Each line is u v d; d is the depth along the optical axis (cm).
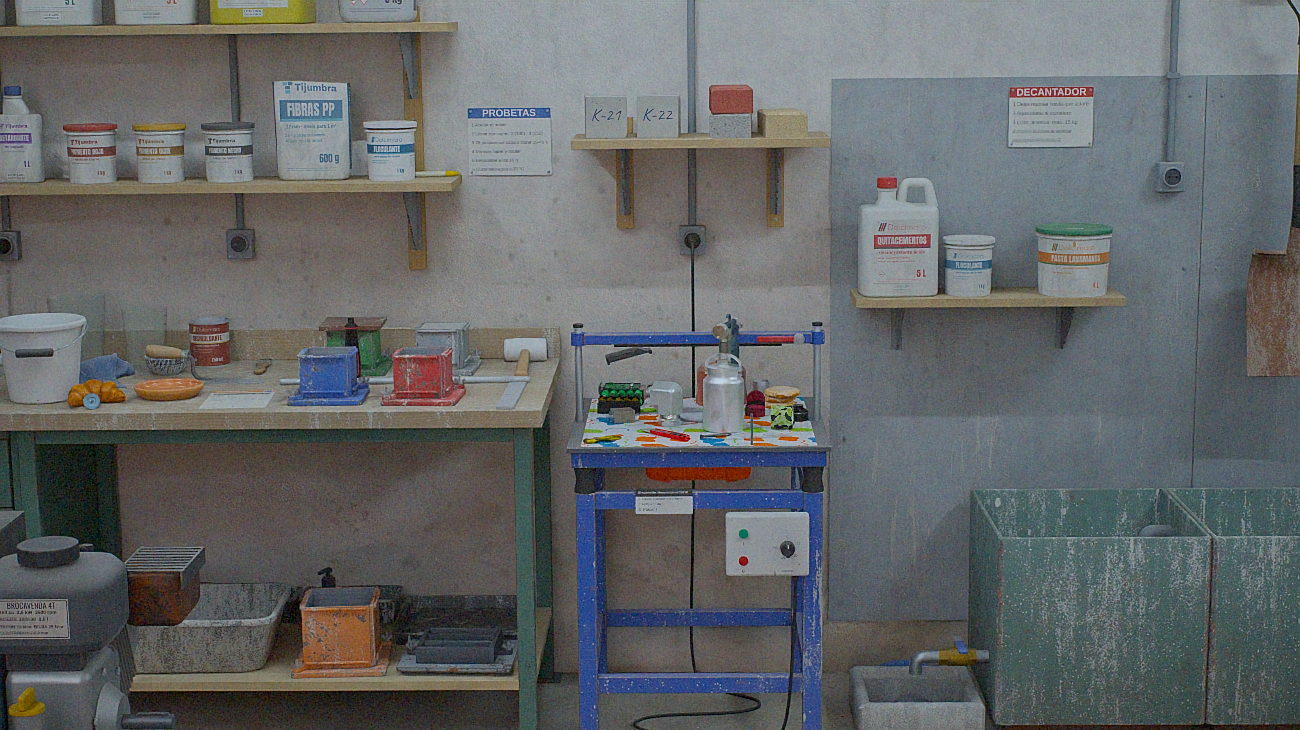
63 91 516.7
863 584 534.7
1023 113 512.3
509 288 523.3
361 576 537.4
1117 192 515.7
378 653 484.1
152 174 499.3
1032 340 522.7
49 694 251.6
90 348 524.0
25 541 255.3
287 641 504.1
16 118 500.1
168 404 466.3
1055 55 510.6
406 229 521.2
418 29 486.1
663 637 538.7
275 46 513.8
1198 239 517.4
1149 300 520.3
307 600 482.0
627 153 513.7
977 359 523.8
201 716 510.0
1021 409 525.8
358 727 501.0
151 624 265.0
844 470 529.5
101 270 524.5
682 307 523.4
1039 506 526.4
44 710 244.3
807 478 465.4
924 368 524.4
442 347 472.3
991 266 507.2
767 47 511.5
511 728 499.2
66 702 251.7
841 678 533.8
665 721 503.0
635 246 520.9
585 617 471.5
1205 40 509.2
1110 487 529.0
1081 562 478.6
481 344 522.0
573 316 524.3
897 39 510.6
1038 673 483.5
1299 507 525.2
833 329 523.1
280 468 532.7
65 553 252.1
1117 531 527.2
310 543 536.1
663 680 474.5
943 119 513.3
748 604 536.7
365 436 463.7
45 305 526.4
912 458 528.6
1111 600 480.0
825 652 538.6
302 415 456.5
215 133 497.0
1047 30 509.5
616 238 520.6
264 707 516.1
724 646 538.9
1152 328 521.5
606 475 531.4
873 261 502.4
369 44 513.2
